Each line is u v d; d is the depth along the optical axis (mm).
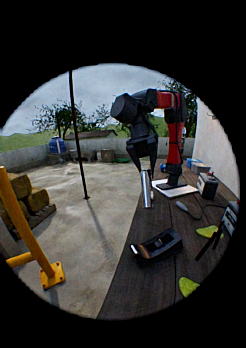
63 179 3677
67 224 1684
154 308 177
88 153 6064
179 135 497
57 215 1899
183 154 4636
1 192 544
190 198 544
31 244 739
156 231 368
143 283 228
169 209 485
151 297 200
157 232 364
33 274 979
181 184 652
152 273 247
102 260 1146
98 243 1350
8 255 1026
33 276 959
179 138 506
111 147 6032
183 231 356
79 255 1206
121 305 191
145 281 232
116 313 177
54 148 6119
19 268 1011
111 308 186
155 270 253
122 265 272
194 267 244
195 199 532
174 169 575
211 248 282
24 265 1058
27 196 1626
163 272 246
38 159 6069
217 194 562
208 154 974
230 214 312
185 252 286
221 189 612
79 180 3495
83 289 887
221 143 721
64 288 887
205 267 236
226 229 323
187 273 234
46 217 1841
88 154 6090
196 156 1310
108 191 2666
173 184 632
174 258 280
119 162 5590
